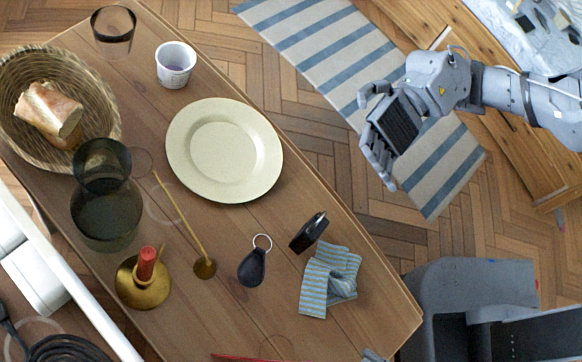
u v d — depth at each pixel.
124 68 0.803
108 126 0.741
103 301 1.496
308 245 0.696
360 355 0.735
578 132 0.444
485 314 0.944
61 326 0.631
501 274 1.125
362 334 0.740
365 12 1.673
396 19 1.610
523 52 1.135
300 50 1.625
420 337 1.132
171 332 0.741
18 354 0.626
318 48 1.629
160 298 0.739
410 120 0.623
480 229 1.537
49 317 0.633
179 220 0.764
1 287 0.638
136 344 1.479
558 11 1.042
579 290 1.506
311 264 0.743
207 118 0.778
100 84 0.726
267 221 0.765
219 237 0.761
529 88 0.497
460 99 0.576
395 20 1.620
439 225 1.536
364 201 1.544
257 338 0.740
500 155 1.587
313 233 0.681
